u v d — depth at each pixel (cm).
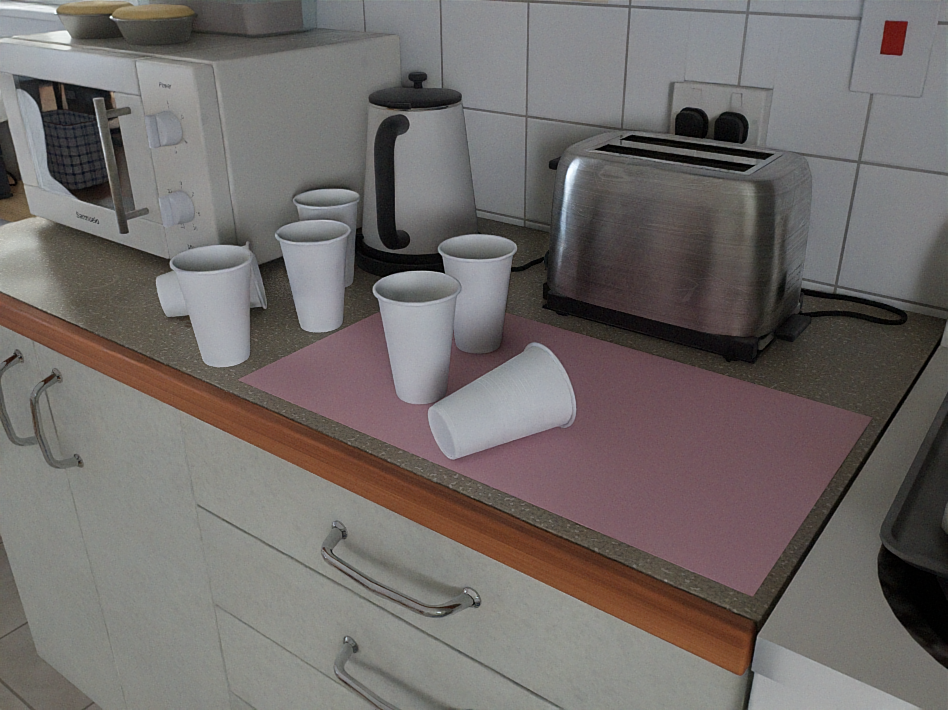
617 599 62.6
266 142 110.2
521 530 66.8
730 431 79.1
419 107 106.3
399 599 76.0
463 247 94.2
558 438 78.3
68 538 129.7
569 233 97.0
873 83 95.6
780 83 102.3
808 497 70.0
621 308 96.0
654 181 88.8
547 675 74.4
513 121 126.5
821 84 99.7
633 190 90.3
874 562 62.4
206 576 106.7
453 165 110.2
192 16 116.1
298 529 89.9
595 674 70.7
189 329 100.1
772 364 91.1
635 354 93.2
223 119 104.3
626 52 112.3
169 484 103.7
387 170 102.2
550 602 70.8
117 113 107.8
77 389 109.4
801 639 55.8
